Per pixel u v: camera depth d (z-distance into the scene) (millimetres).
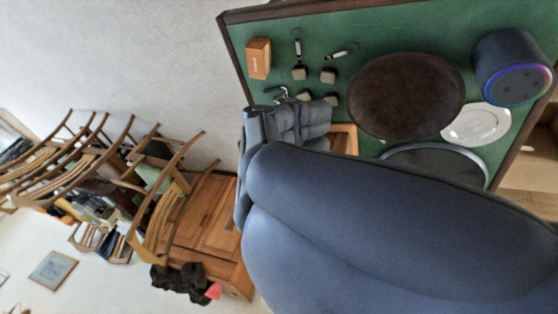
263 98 808
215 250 1991
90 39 1853
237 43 692
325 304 55
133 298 2386
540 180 1093
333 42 609
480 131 654
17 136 3735
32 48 2151
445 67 501
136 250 1642
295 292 62
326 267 56
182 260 2011
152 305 2306
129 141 2829
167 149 2605
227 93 1822
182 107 2096
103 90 2273
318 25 591
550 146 1171
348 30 578
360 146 827
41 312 2470
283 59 684
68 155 2426
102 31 1759
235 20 643
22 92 2792
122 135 2304
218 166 2608
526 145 1202
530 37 450
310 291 58
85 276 2647
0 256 3069
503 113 595
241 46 695
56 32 1912
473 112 623
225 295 2240
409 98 639
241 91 1766
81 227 3123
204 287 1869
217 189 2419
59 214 2495
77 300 2483
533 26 466
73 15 1735
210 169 2430
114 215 2052
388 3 513
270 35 646
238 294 1974
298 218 58
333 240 53
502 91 444
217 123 2105
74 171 2128
